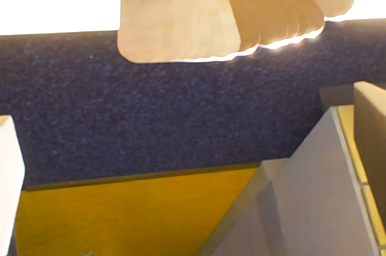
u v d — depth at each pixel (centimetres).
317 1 23.9
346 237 238.5
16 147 12.3
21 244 328.2
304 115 266.8
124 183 289.6
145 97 231.3
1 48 192.4
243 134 270.9
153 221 336.1
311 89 249.4
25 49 195.0
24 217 300.4
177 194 311.8
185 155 277.3
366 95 11.4
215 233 361.5
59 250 345.9
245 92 241.8
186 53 22.3
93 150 257.7
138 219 329.7
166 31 22.5
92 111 232.5
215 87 234.6
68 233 327.7
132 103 233.0
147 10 22.8
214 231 362.7
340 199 240.3
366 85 11.8
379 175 11.3
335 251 246.5
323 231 253.7
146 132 253.4
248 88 239.7
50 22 38.5
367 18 215.7
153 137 258.0
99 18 39.0
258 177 302.6
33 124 232.3
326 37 220.7
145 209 320.2
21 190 274.5
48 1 36.9
